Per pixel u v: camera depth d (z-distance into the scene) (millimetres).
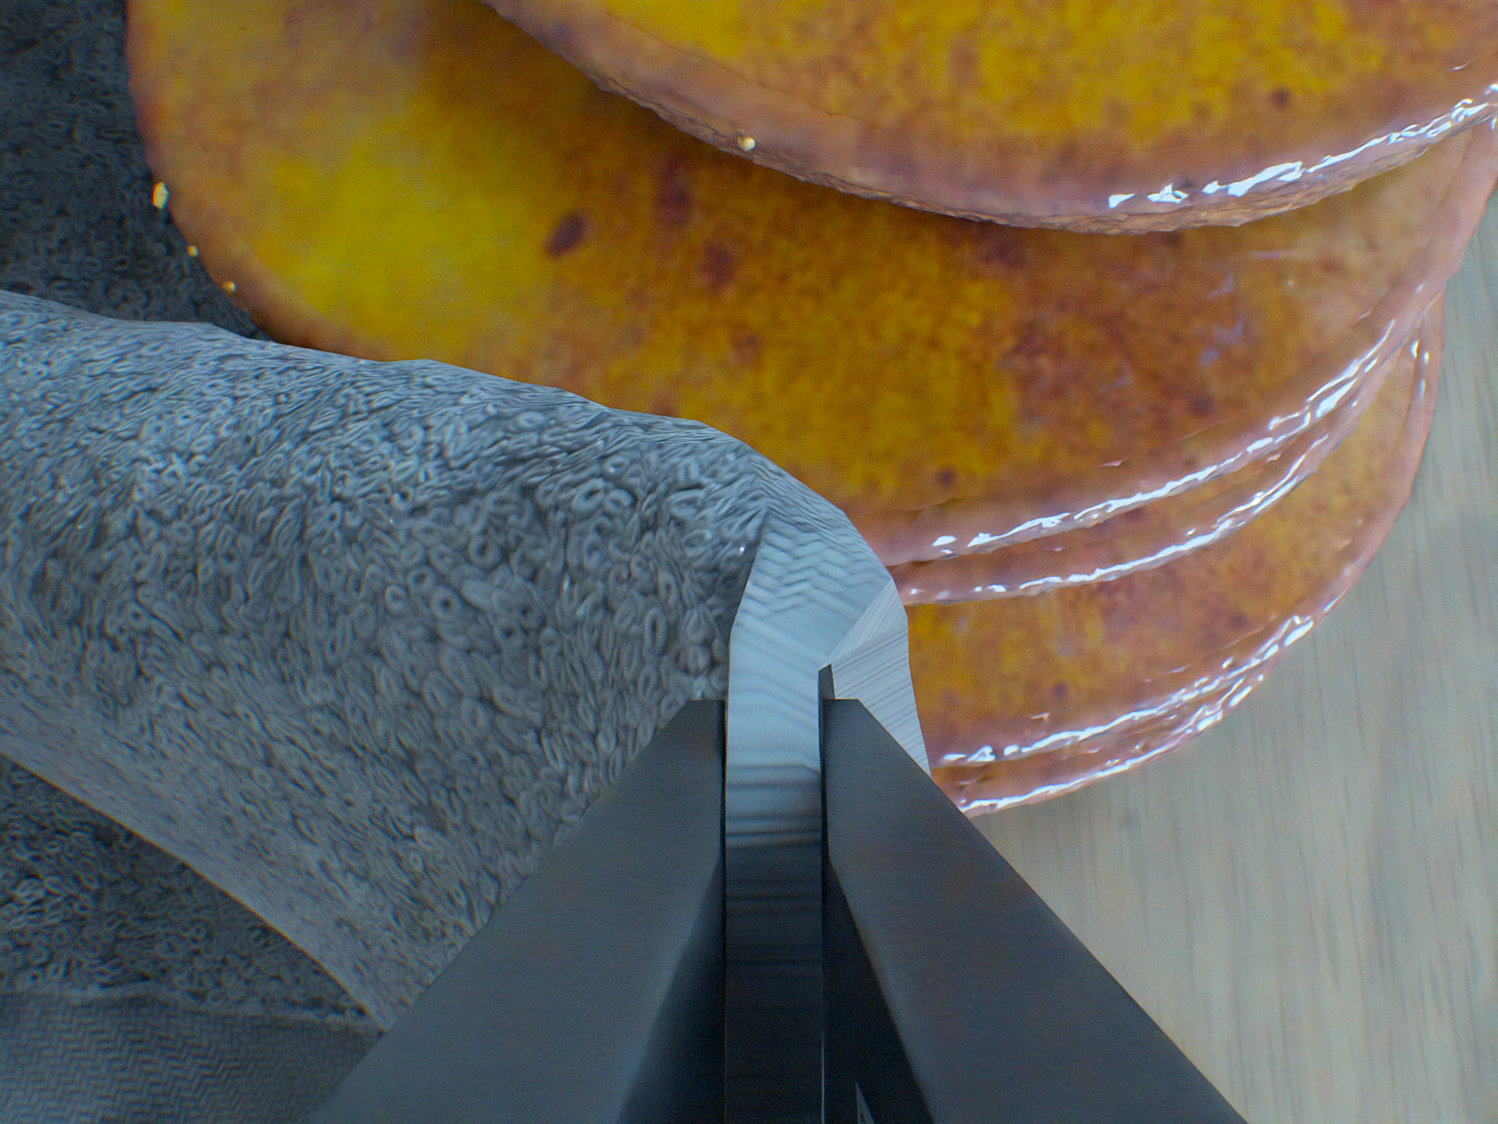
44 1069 259
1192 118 169
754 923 118
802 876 118
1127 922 289
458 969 100
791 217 191
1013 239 191
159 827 187
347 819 159
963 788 270
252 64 194
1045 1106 92
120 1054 262
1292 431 188
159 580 162
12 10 244
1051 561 231
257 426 162
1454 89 170
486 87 194
